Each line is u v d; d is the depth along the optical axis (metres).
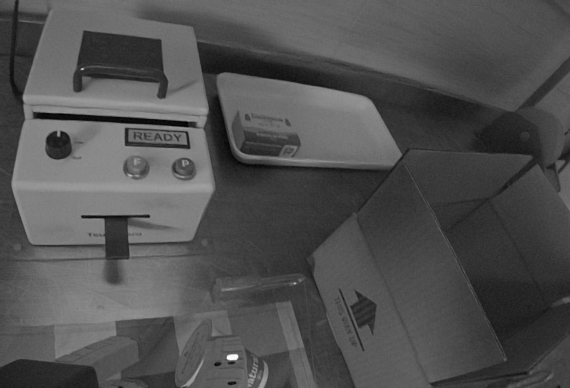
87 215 0.343
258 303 0.447
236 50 0.650
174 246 0.441
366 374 0.405
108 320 0.360
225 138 0.594
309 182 0.612
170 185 0.350
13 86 0.465
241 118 0.573
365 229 0.407
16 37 0.488
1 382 0.077
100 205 0.336
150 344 0.363
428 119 0.943
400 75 0.918
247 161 0.560
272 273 0.481
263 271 0.477
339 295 0.451
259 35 0.712
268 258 0.493
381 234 0.382
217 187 0.529
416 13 0.757
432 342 0.319
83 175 0.315
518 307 0.526
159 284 0.409
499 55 0.943
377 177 0.696
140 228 0.391
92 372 0.094
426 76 0.946
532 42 0.926
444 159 0.398
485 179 0.498
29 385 0.078
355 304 0.424
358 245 0.419
